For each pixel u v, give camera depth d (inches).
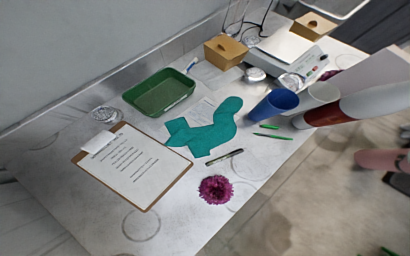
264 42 15.33
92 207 12.03
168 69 14.82
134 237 11.41
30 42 8.13
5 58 7.98
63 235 13.25
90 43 10.23
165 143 13.36
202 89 16.05
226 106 15.23
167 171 12.95
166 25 13.26
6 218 11.73
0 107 9.72
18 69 8.74
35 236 11.87
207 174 13.09
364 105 8.39
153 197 12.24
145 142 13.78
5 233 10.88
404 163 36.86
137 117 14.78
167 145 13.20
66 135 14.00
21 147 12.67
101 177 12.67
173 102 13.55
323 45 18.62
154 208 12.11
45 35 8.32
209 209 12.17
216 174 13.11
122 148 13.55
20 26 7.41
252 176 13.12
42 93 10.80
